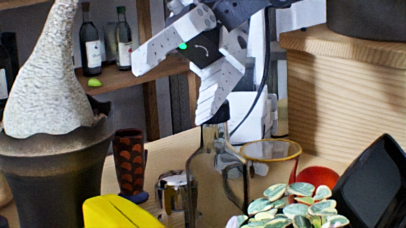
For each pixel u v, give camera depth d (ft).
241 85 2.585
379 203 2.214
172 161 2.979
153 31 9.664
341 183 2.002
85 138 2.101
